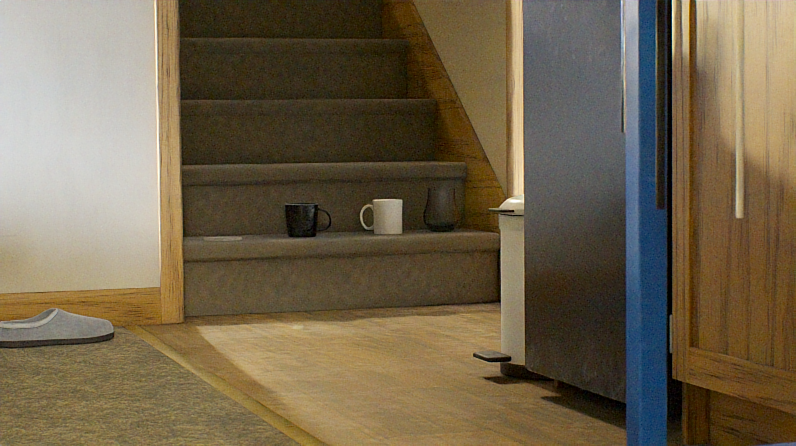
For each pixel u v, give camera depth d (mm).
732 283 2419
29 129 4109
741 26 1215
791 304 2272
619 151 2708
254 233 4698
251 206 4691
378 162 4975
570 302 2903
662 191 1325
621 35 2591
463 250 4617
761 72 2328
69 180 4147
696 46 2499
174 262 4227
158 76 4189
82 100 4146
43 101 4116
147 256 4218
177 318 4237
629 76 1453
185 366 3475
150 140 4205
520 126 4536
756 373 2349
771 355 2324
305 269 4491
